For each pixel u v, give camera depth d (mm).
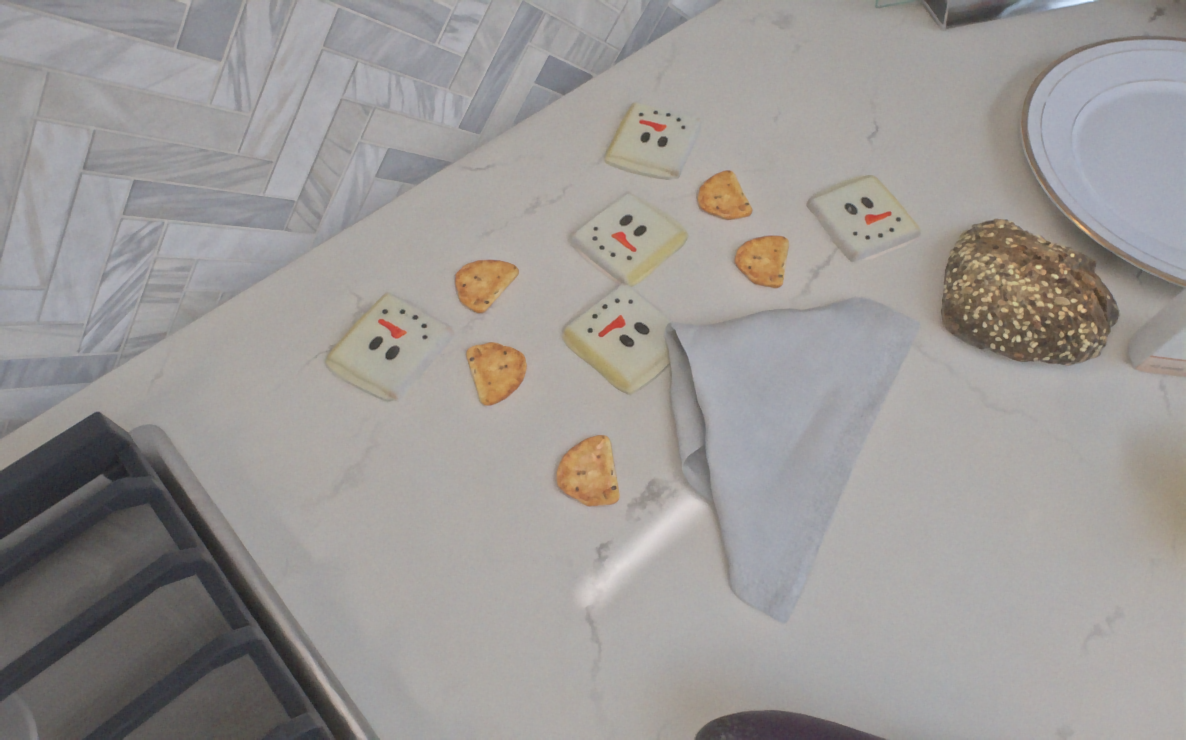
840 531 449
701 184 579
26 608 421
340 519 453
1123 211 558
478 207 569
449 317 522
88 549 437
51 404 486
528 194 575
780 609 426
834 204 557
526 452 474
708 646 418
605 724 400
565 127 609
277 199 499
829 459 469
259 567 439
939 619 425
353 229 559
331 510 456
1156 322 480
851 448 473
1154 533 448
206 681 403
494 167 588
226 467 469
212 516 447
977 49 653
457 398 492
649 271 538
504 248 550
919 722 400
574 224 561
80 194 408
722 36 661
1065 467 468
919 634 421
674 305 526
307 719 364
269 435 480
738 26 667
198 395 493
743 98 624
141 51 381
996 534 448
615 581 435
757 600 427
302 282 536
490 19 518
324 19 436
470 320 521
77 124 385
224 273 510
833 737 361
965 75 637
